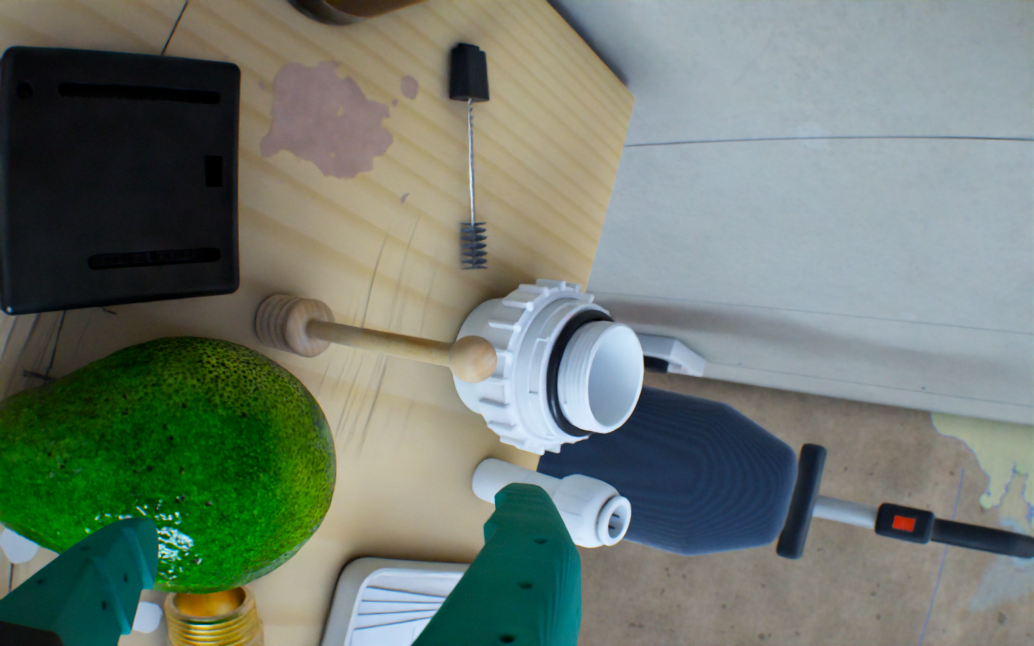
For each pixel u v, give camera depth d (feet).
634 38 1.208
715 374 4.505
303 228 0.790
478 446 1.068
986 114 1.020
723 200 1.804
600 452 2.755
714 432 2.512
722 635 4.010
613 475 2.687
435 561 1.015
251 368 0.552
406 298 0.927
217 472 0.482
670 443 2.587
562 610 0.220
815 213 1.690
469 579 0.235
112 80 0.508
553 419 0.905
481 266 1.004
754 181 1.633
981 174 1.209
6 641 0.169
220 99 0.596
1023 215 1.282
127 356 0.514
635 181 1.862
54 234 0.486
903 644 3.277
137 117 0.532
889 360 2.853
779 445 2.400
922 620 3.260
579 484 0.939
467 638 0.199
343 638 0.811
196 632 0.610
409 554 0.971
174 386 0.493
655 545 2.575
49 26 0.519
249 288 0.741
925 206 1.435
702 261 2.352
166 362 0.509
